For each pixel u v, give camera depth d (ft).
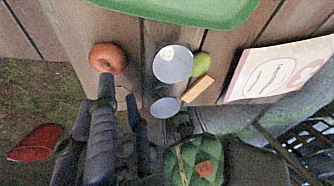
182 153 1.766
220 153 1.657
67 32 0.678
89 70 0.830
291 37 1.018
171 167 1.712
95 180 0.187
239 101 1.490
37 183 6.441
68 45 0.716
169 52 0.807
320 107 7.754
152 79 0.986
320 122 9.337
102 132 0.227
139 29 0.726
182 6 0.694
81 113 0.405
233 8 0.766
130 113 0.443
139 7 0.641
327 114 7.757
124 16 0.673
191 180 1.531
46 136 3.896
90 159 0.201
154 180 0.216
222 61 1.023
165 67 0.814
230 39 0.904
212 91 1.264
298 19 0.930
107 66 0.672
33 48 1.590
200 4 0.710
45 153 4.115
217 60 1.004
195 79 1.095
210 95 1.302
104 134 0.226
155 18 0.642
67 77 3.300
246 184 0.183
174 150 1.853
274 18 0.882
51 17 0.632
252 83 1.033
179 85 1.102
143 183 0.200
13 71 3.001
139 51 0.808
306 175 5.727
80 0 0.609
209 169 1.517
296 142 9.853
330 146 8.830
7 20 1.403
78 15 0.641
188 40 0.833
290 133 9.418
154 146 6.719
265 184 0.179
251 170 0.189
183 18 0.711
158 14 0.665
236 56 1.021
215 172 1.508
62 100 3.733
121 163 7.459
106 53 0.615
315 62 0.981
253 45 0.995
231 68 1.100
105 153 0.208
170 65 0.828
